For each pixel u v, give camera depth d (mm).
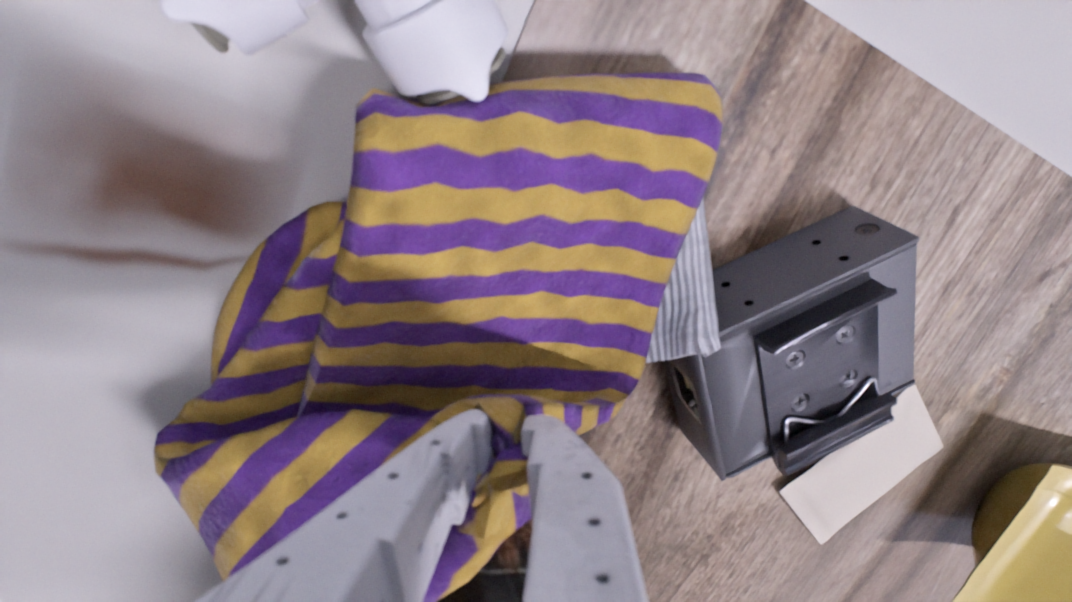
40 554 162
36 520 158
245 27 108
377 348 140
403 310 134
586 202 137
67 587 169
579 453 105
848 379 190
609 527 89
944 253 218
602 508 92
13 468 151
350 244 121
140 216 136
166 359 151
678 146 141
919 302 225
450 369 149
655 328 167
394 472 103
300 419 132
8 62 118
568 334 157
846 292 175
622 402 152
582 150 132
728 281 183
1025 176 214
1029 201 220
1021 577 263
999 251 227
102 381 148
